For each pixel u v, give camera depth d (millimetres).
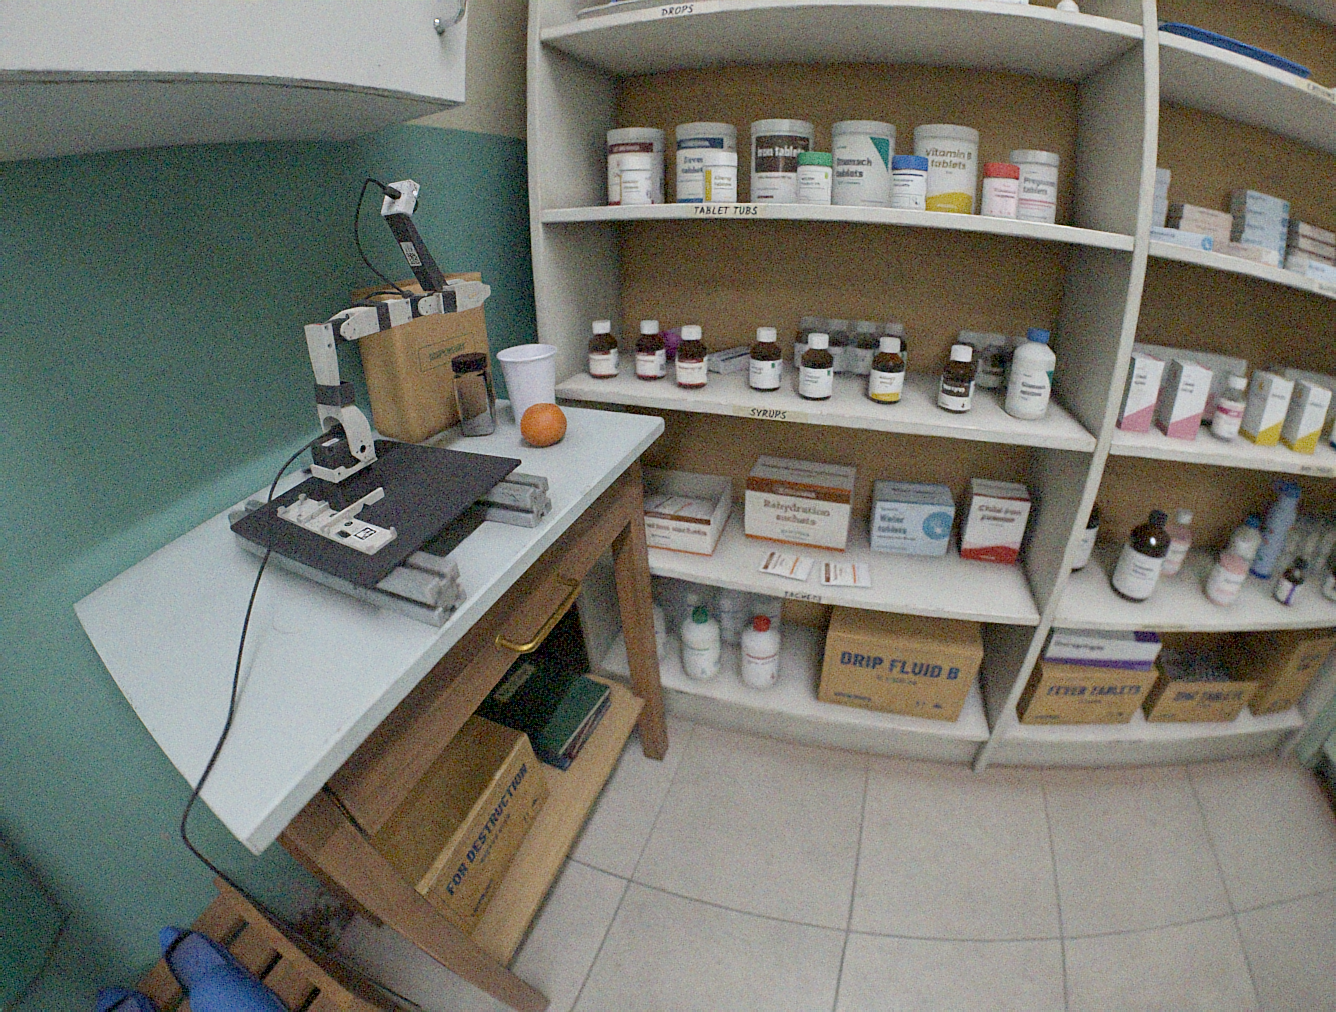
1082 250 756
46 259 226
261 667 283
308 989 280
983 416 757
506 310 1032
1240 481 855
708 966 604
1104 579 867
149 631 273
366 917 530
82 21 121
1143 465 910
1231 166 675
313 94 355
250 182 458
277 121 400
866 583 895
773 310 1004
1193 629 721
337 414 399
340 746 251
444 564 374
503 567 440
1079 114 730
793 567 938
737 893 738
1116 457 922
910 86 800
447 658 390
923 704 952
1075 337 785
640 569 830
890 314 951
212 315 443
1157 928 523
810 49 751
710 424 1121
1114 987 449
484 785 572
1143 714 882
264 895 405
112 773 259
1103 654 846
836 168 786
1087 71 649
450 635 367
